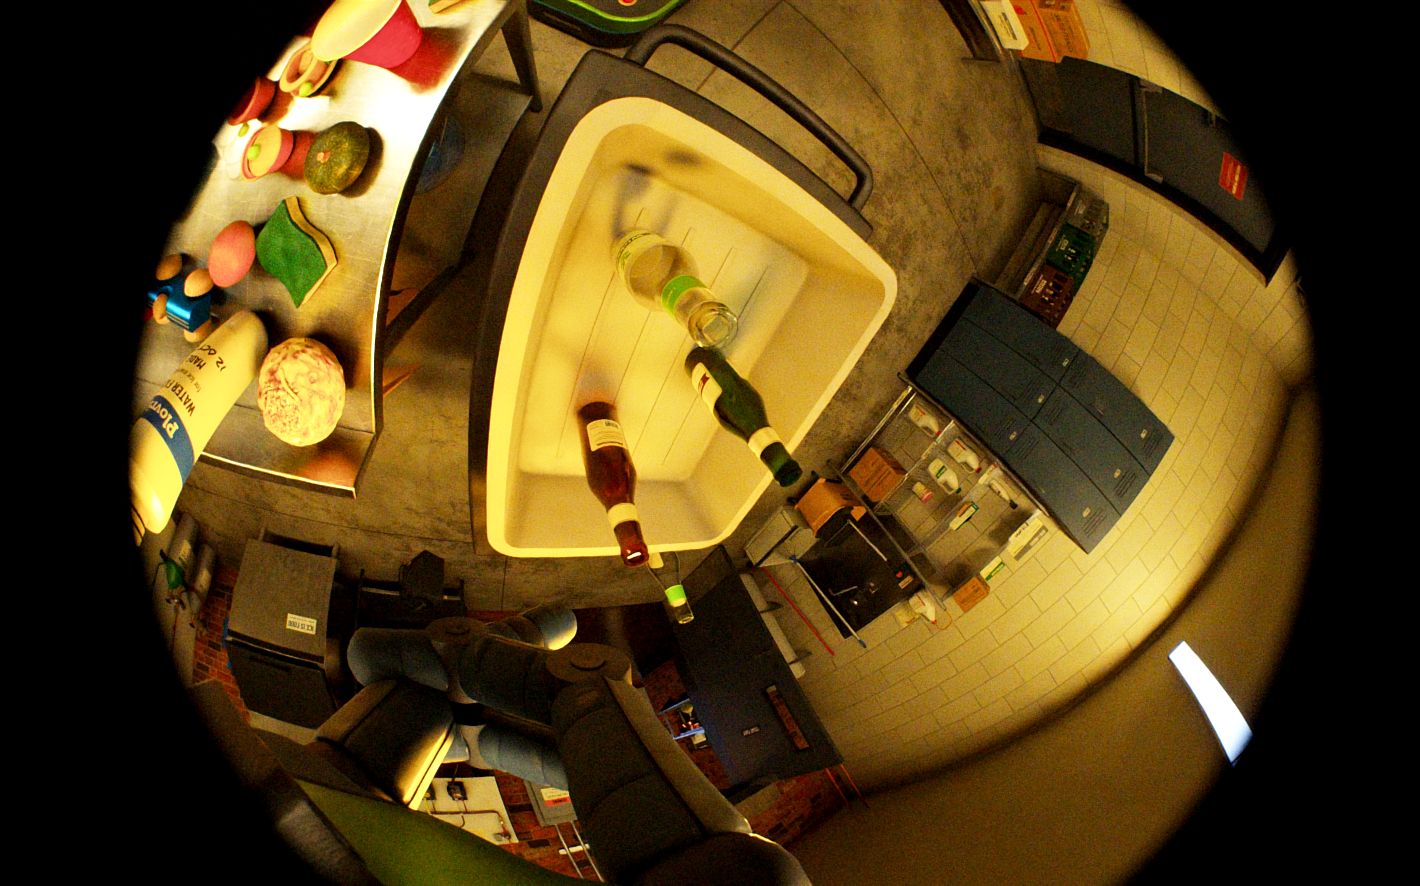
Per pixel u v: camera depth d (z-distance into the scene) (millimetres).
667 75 645
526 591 2178
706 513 589
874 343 1966
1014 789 807
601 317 362
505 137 483
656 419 505
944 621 2106
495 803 896
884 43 640
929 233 1511
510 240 259
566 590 2388
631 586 2761
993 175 1313
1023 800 656
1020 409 1605
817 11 512
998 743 1394
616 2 292
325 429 186
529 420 407
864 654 2548
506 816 861
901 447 2676
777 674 2146
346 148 73
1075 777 495
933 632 2148
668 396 486
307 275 122
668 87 209
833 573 2975
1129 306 1156
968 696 1753
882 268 324
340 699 600
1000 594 1825
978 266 1865
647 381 453
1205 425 663
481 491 443
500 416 258
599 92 189
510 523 384
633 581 2710
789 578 3349
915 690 2101
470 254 768
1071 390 1339
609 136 160
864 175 361
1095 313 1409
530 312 216
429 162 307
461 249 626
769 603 3484
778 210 261
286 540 814
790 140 954
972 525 2112
